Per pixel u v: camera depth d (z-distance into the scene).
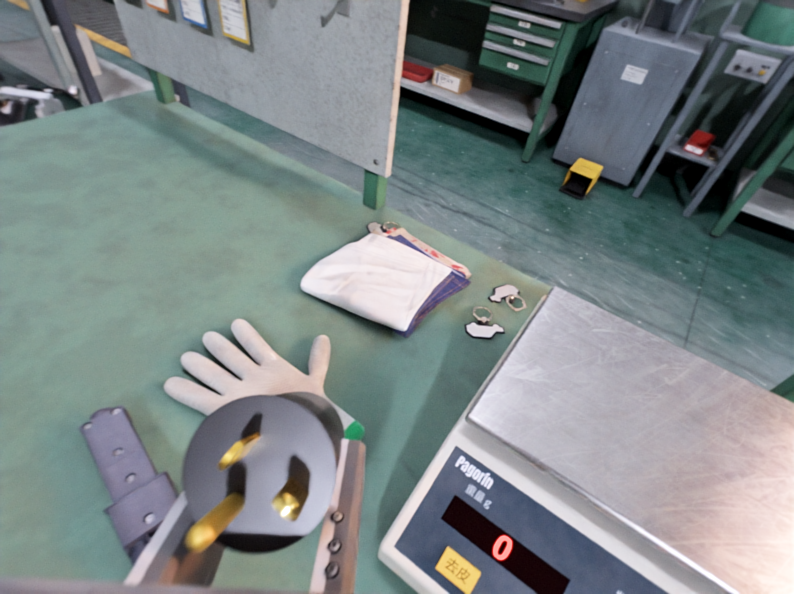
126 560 0.350
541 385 0.383
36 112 1.554
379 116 0.604
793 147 1.986
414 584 0.338
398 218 0.729
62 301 0.532
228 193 0.731
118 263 0.588
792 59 1.913
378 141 0.630
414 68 3.209
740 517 0.317
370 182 0.707
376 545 0.376
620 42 2.237
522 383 0.382
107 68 2.682
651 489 0.325
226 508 0.089
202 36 0.730
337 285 0.563
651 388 0.393
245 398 0.104
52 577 0.337
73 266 0.575
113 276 0.570
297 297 0.576
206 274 0.590
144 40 0.835
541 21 2.259
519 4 2.275
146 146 0.813
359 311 0.544
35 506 0.371
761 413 0.385
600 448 0.345
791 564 0.297
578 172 2.490
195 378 0.474
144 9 0.782
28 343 0.484
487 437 0.367
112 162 0.763
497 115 2.779
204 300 0.556
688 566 0.293
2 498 0.373
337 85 0.618
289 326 0.540
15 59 2.638
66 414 0.431
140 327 0.516
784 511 0.323
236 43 0.691
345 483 0.125
